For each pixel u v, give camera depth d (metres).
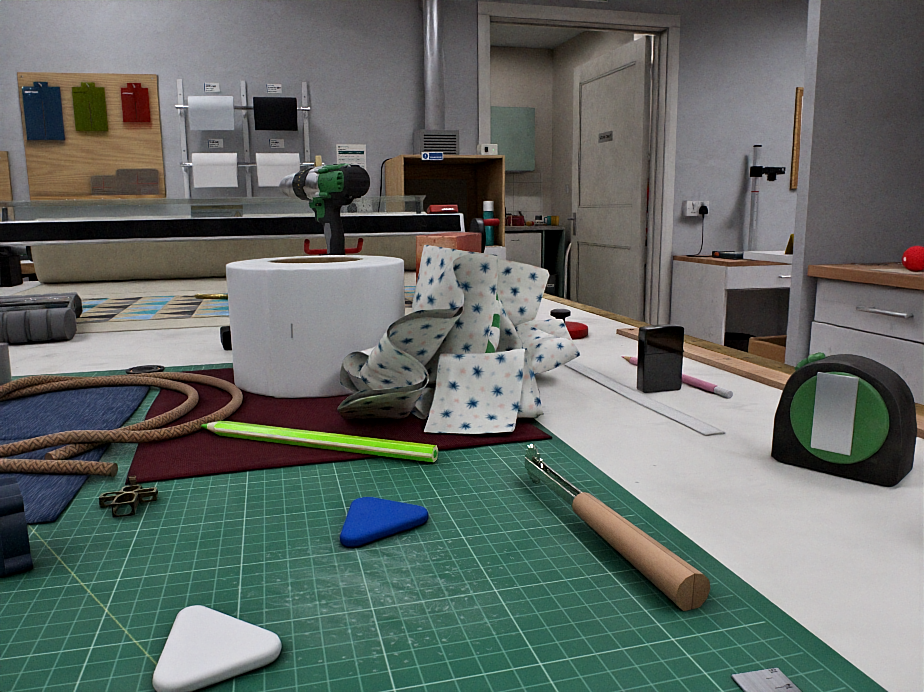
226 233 1.537
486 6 3.652
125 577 0.300
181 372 0.682
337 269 0.569
